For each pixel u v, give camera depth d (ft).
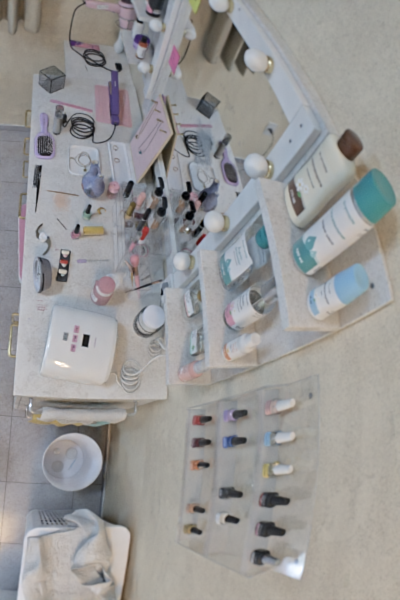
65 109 4.898
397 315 0.919
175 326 2.785
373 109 0.973
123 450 4.729
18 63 6.282
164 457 3.338
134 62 3.976
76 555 3.295
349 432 1.100
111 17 5.094
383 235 1.021
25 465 5.575
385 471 0.794
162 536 2.889
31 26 5.039
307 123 1.348
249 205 2.016
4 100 7.178
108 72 5.300
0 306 6.534
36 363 3.694
